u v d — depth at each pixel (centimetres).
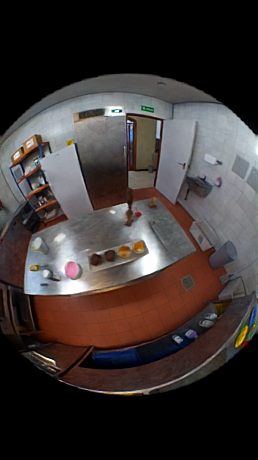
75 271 36.9
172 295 100.5
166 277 116.1
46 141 61.0
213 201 114.8
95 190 141.7
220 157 59.4
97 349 51.9
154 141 239.1
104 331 72.8
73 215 166.0
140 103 47.0
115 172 127.2
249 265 51.2
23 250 94.3
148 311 90.6
